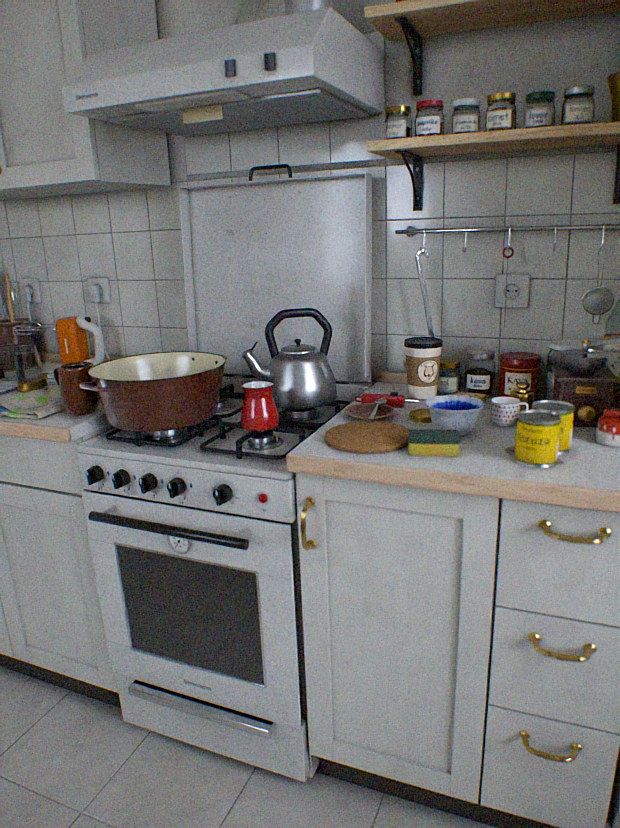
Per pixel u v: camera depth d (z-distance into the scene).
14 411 1.501
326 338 1.549
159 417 1.347
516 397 1.350
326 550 1.246
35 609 1.689
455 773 1.275
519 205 1.454
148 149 1.683
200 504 1.314
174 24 1.659
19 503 1.574
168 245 1.861
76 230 1.979
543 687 1.138
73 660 1.683
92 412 1.502
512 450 1.154
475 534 1.105
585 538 0.988
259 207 1.667
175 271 1.877
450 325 1.599
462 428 1.218
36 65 1.493
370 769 1.365
